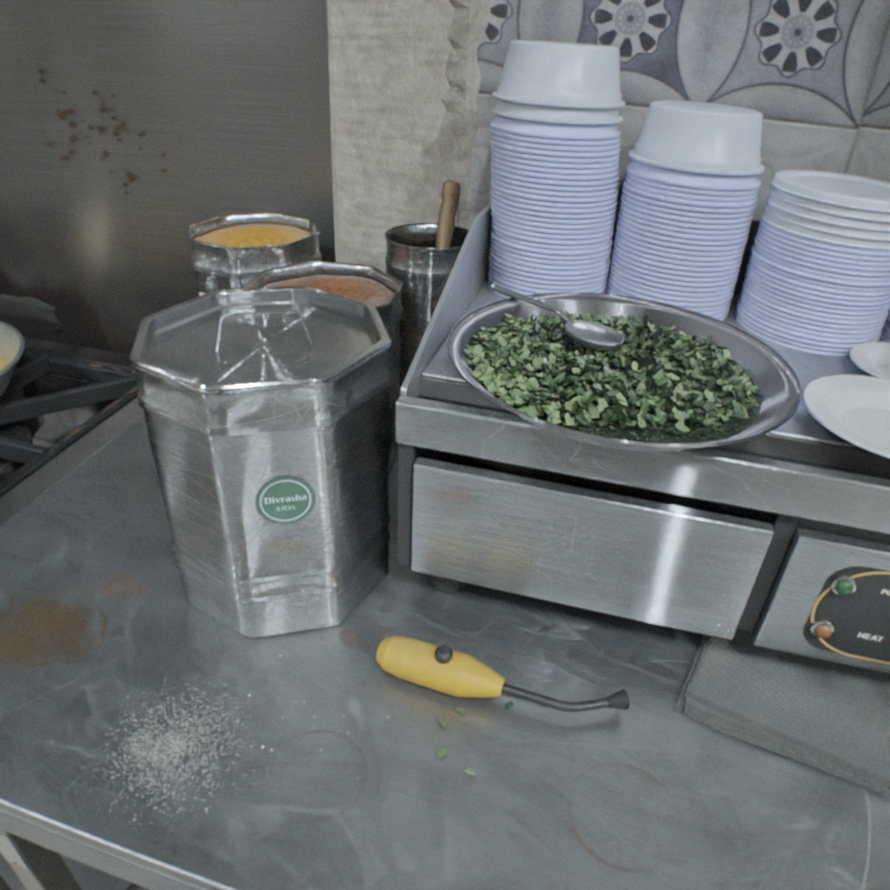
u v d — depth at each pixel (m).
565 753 0.466
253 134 0.805
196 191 0.863
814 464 0.453
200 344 0.499
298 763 0.451
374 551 0.565
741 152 0.542
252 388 0.423
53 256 0.978
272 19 0.732
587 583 0.507
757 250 0.590
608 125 0.572
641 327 0.553
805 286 0.551
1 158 0.917
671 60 0.624
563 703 0.480
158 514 0.666
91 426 0.822
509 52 0.564
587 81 0.541
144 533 0.641
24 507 0.686
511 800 0.435
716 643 0.545
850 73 0.589
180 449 0.464
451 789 0.440
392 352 0.670
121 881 1.025
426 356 0.513
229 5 0.736
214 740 0.462
